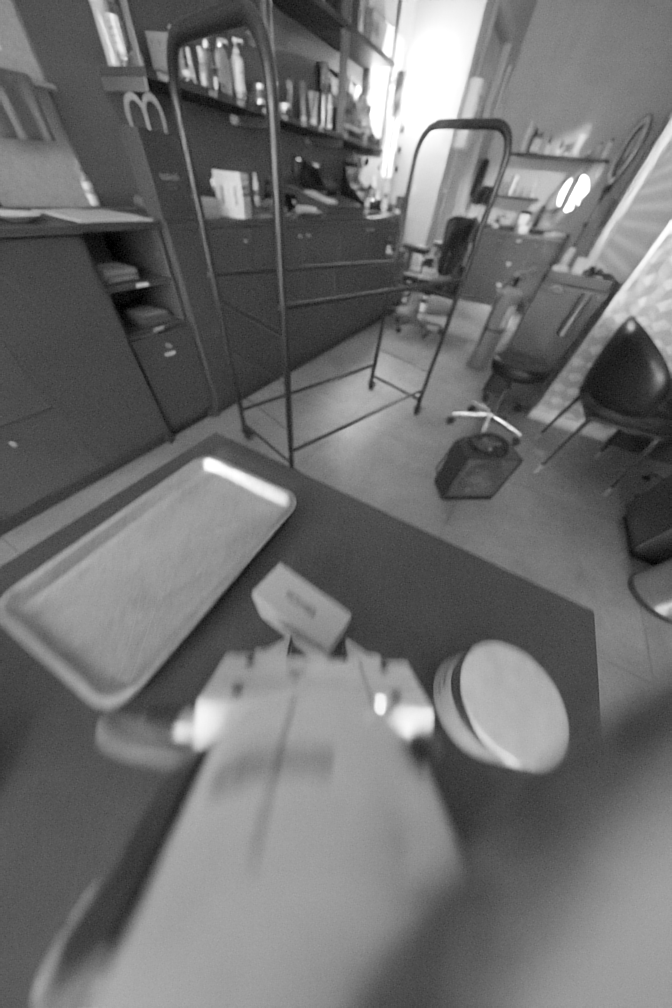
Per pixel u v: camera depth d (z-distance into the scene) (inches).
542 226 149.55
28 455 41.88
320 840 2.06
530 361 62.60
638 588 47.11
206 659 8.89
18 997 5.13
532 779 7.67
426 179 111.92
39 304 36.04
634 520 54.51
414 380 95.40
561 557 51.81
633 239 70.64
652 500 52.72
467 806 7.22
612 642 42.24
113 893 2.42
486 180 148.81
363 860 1.98
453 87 95.03
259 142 66.05
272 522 12.40
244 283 60.38
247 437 65.29
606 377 51.87
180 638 8.43
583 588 47.91
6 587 9.81
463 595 11.05
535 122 130.47
